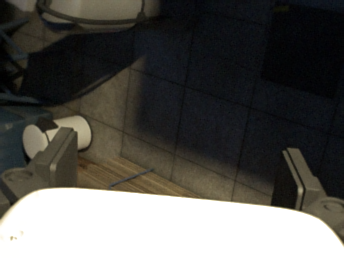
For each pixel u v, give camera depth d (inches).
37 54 88.07
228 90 69.95
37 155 7.70
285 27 62.57
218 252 4.63
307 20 60.57
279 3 62.46
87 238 4.70
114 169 81.58
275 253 4.76
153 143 81.32
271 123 66.60
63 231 4.82
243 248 4.76
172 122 77.79
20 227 4.91
